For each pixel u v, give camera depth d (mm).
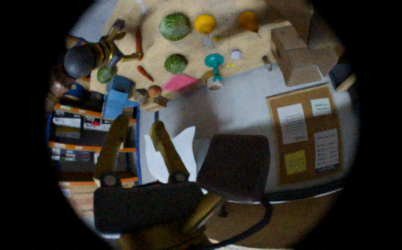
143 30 280
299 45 232
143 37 311
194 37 358
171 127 912
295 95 428
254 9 224
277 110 479
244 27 264
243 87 613
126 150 1062
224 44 402
